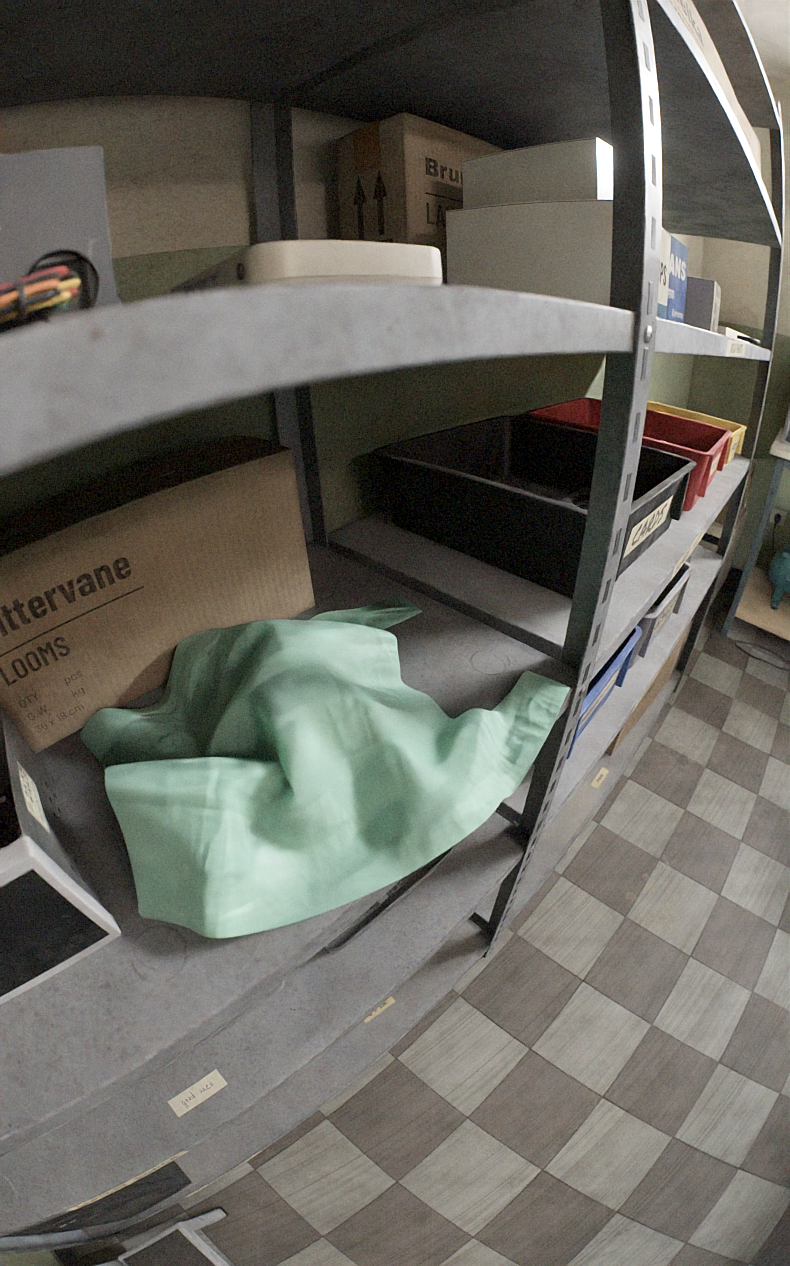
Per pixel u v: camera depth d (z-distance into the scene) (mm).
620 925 965
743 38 280
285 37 217
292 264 198
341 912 273
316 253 202
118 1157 255
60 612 350
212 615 465
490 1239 395
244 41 212
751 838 1091
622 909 998
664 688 1520
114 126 279
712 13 248
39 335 69
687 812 1201
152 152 325
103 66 185
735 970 801
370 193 442
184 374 96
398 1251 382
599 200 304
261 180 408
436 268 248
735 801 1202
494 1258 354
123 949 239
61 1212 166
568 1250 344
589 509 377
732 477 965
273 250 190
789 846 1040
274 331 107
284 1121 584
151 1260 226
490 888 576
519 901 981
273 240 461
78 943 222
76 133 257
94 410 84
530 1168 525
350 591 585
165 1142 287
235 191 415
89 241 129
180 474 408
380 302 124
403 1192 501
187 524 407
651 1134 535
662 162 478
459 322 150
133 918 258
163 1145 283
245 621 497
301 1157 561
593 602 415
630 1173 470
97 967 225
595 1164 507
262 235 449
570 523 497
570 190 326
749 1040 647
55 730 380
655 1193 413
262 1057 394
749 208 566
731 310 1652
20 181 94
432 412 818
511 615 532
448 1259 361
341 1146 587
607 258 332
